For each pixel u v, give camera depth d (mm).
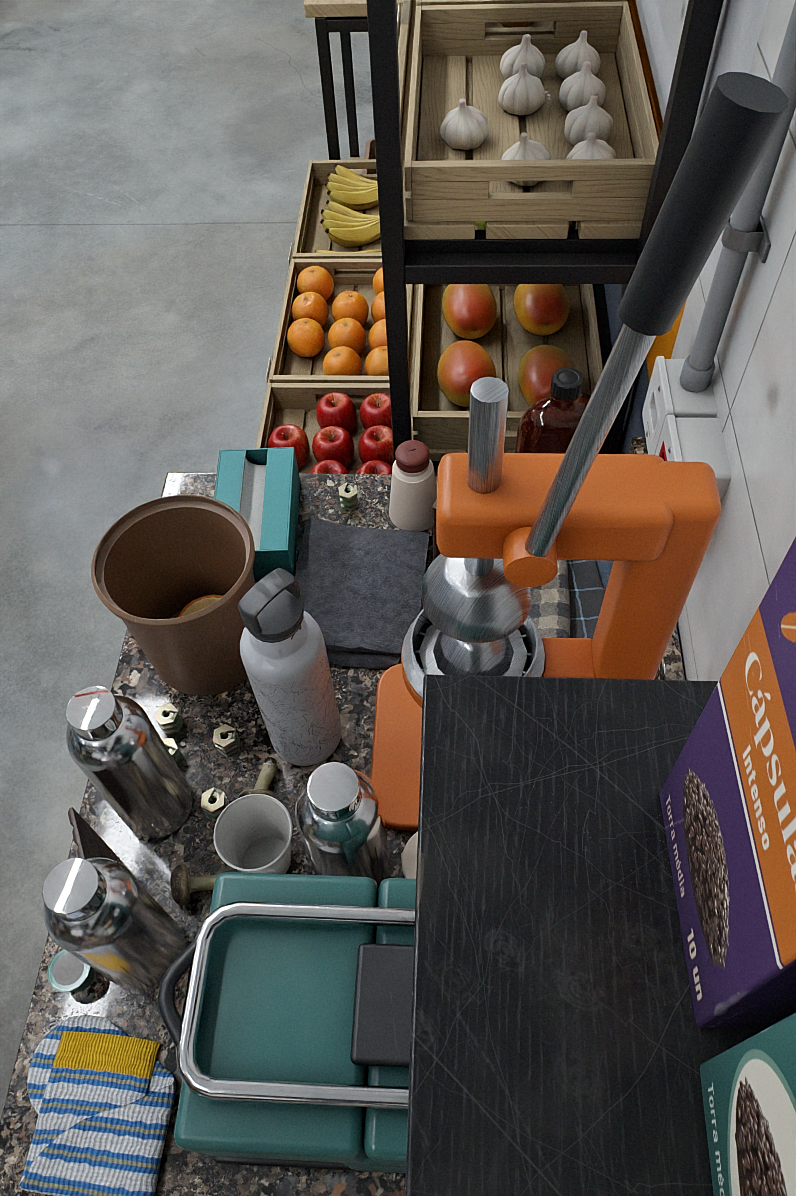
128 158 3237
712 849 247
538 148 987
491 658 724
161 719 916
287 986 557
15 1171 719
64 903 627
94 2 3973
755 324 693
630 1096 256
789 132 630
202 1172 714
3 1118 741
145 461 2386
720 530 774
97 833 876
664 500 560
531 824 302
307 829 686
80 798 1853
